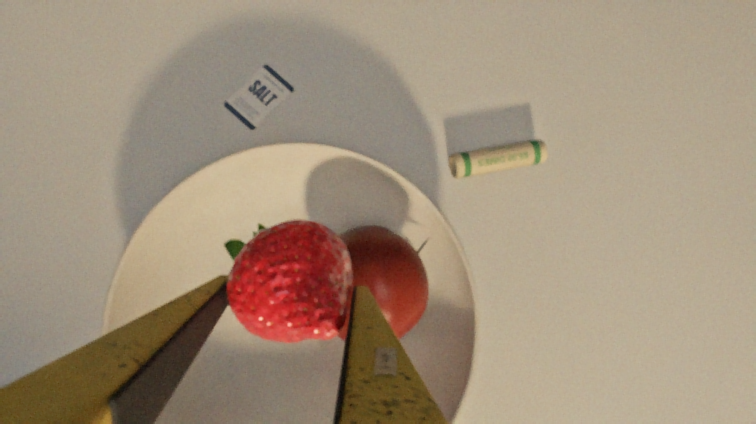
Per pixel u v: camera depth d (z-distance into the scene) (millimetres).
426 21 369
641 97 383
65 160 317
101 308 304
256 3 353
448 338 302
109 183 318
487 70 369
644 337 349
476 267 341
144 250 275
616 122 376
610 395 338
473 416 323
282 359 305
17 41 326
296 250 143
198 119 333
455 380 286
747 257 371
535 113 368
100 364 98
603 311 348
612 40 388
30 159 314
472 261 341
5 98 319
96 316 303
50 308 301
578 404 334
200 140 331
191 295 139
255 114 337
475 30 374
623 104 380
